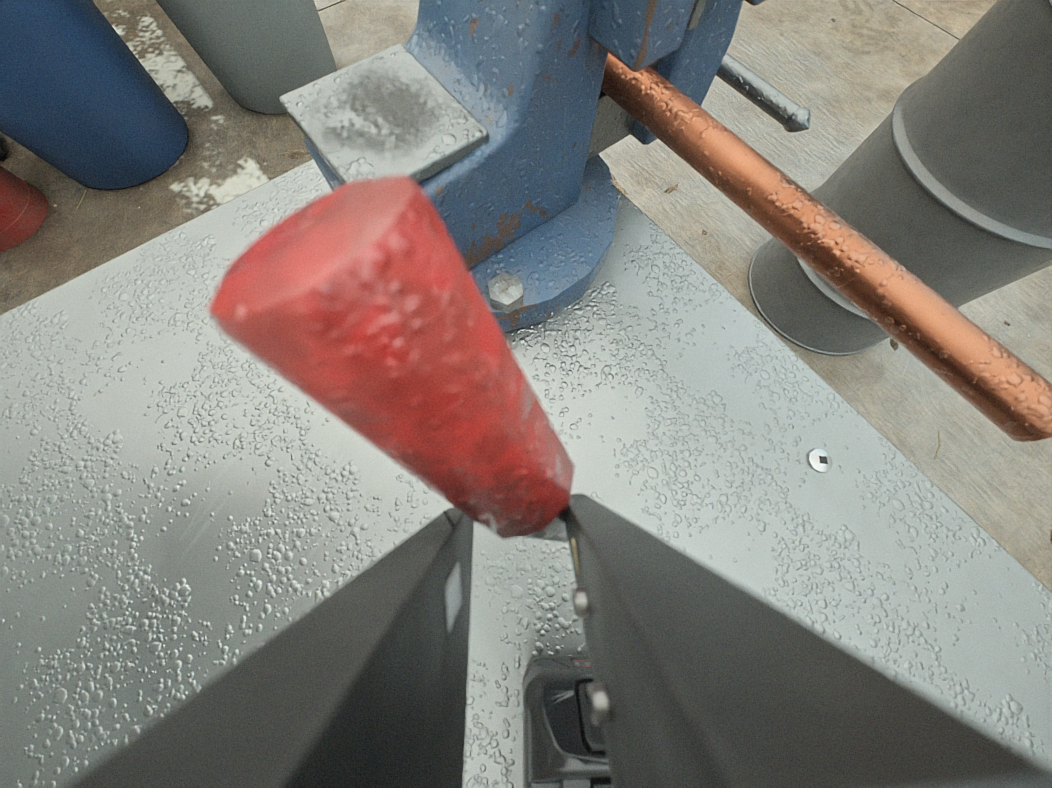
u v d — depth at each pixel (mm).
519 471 77
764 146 1413
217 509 225
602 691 69
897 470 239
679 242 1266
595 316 271
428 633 61
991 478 1031
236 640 203
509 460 73
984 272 748
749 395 253
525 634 207
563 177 229
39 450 234
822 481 236
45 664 199
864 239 166
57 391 246
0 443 235
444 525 93
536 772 141
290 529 222
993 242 690
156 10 1605
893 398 1101
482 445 66
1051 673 205
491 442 67
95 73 1061
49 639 202
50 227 1241
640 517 227
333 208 50
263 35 1193
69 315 264
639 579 51
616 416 247
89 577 212
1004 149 604
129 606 208
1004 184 625
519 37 154
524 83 163
